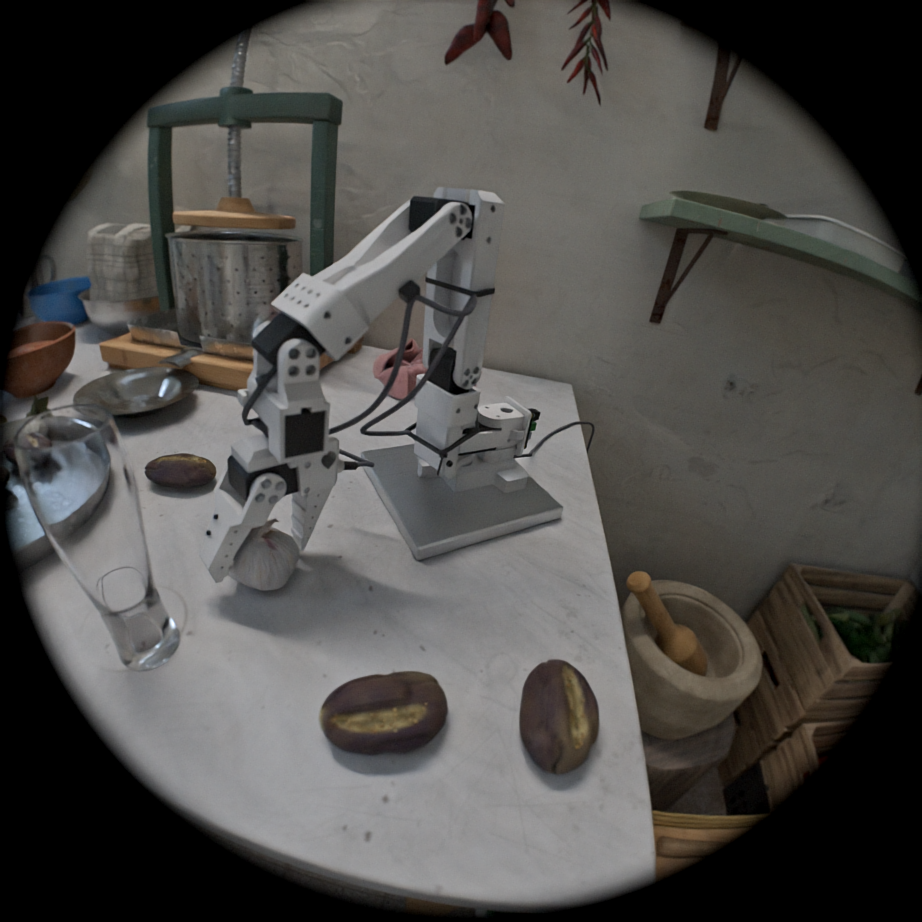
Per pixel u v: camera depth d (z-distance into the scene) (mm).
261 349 229
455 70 598
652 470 886
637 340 764
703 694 637
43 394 475
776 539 924
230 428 475
